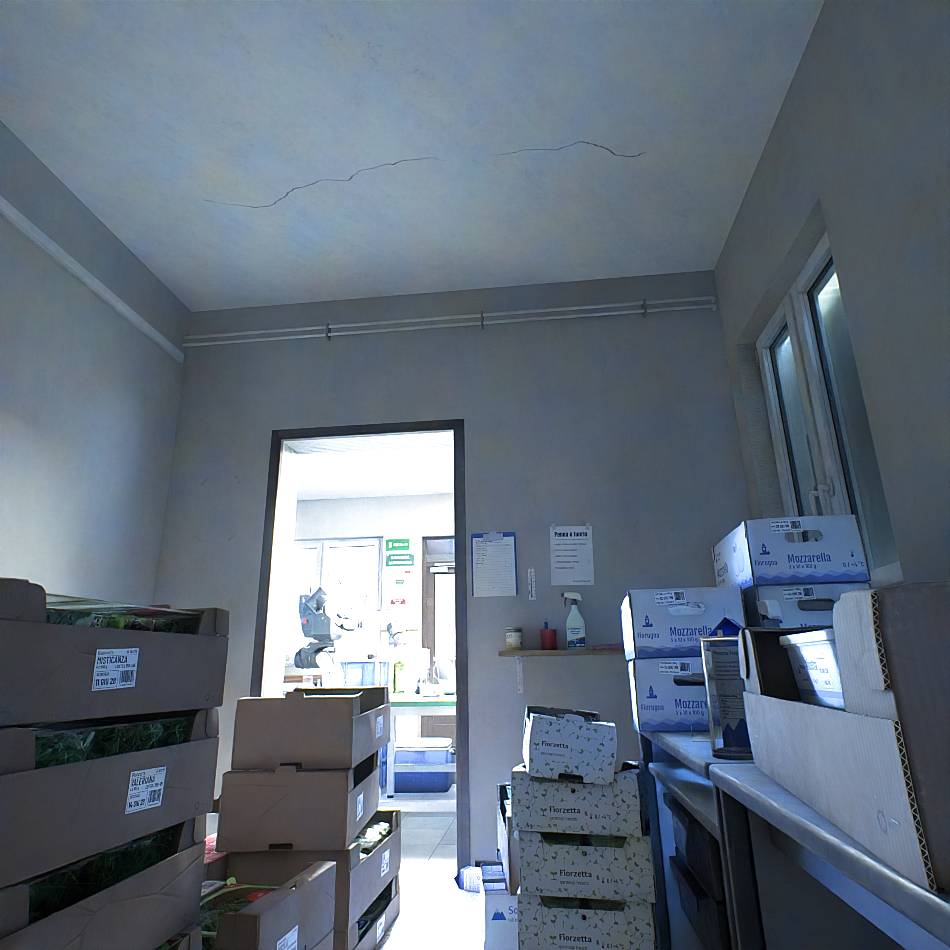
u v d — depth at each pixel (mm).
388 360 3572
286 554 3483
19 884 937
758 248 2818
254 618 3216
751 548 1485
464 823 2825
